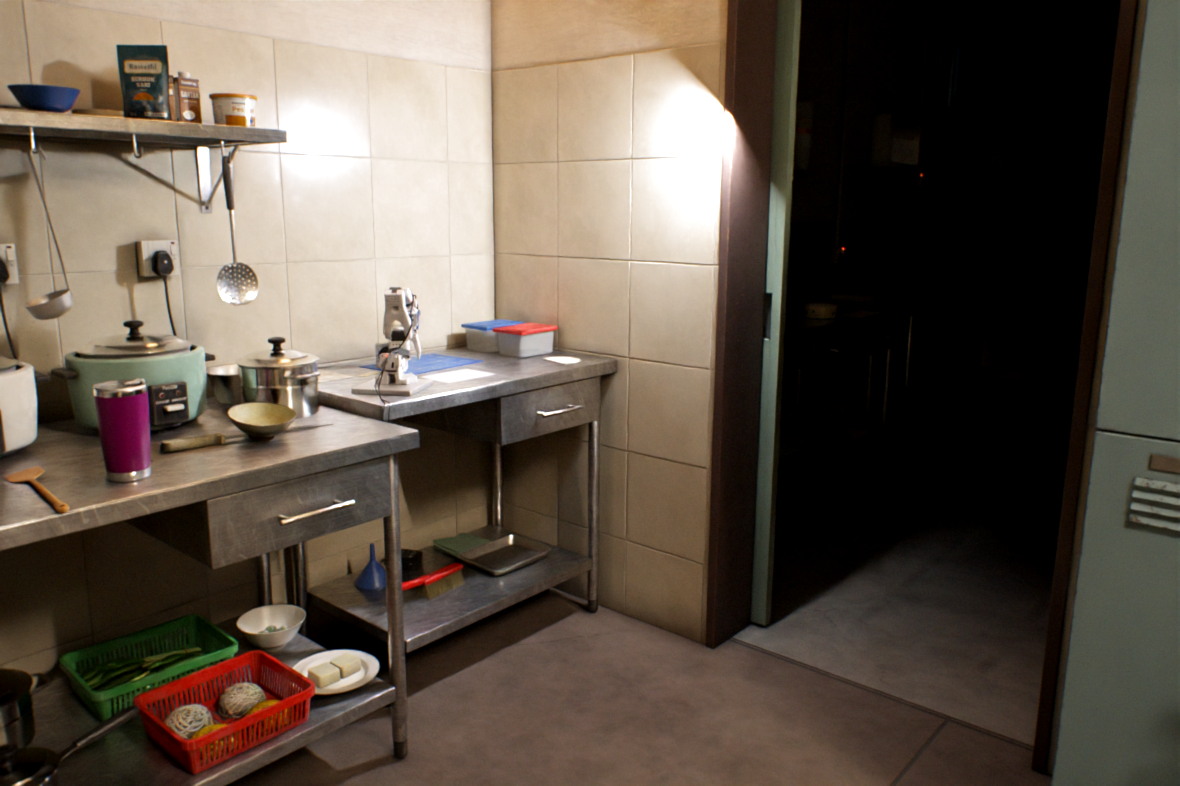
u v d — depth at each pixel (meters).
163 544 2.357
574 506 3.035
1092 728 1.652
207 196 2.316
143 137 2.170
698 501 2.691
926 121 5.857
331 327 2.656
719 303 2.531
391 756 2.190
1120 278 1.517
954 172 6.029
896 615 2.965
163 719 1.959
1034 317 6.463
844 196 5.100
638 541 2.871
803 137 4.261
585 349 2.899
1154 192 1.467
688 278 2.597
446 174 2.906
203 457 1.807
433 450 3.022
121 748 1.880
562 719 2.352
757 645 2.756
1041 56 7.234
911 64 5.570
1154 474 1.526
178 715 1.922
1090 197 7.153
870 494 4.221
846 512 3.968
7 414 1.737
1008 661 2.667
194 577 2.435
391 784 2.084
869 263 5.325
